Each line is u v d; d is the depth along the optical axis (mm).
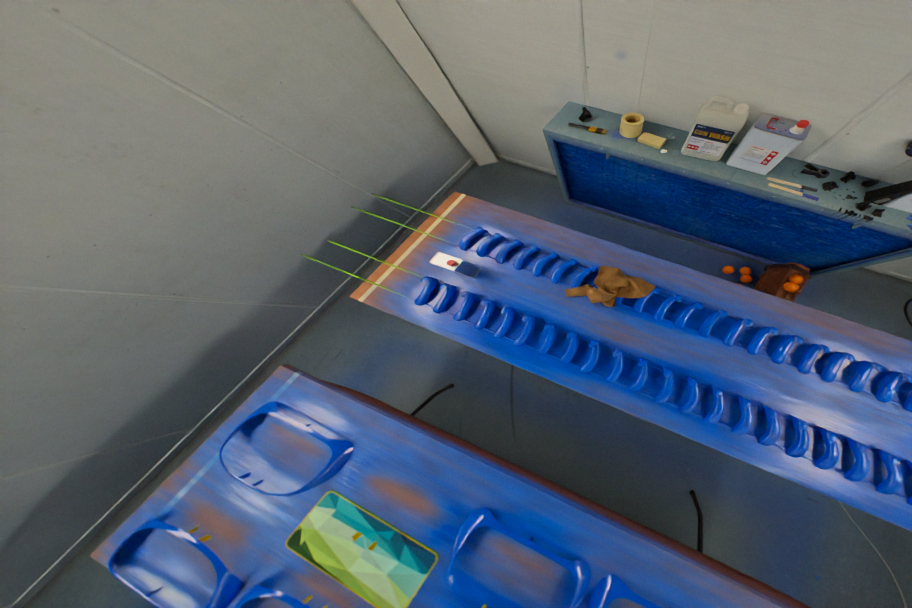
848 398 1045
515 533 873
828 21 816
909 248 1358
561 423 1647
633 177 1627
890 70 875
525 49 1287
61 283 984
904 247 1356
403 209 2076
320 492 937
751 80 1056
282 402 1047
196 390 1517
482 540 886
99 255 1022
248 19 1038
